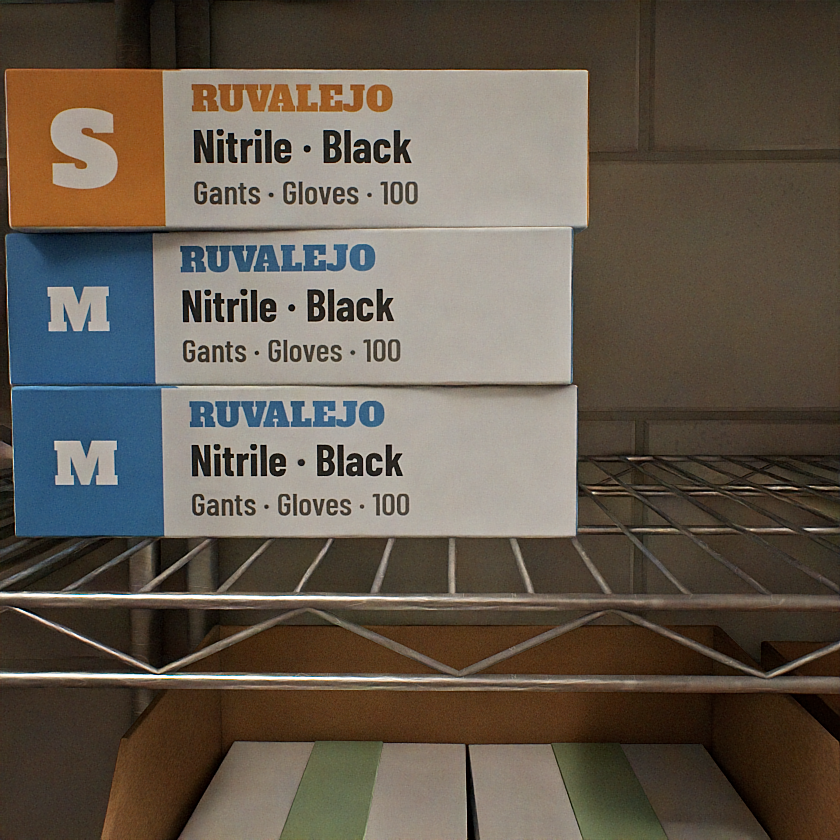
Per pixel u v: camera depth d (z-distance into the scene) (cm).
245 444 42.3
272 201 41.4
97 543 57.2
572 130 41.4
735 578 78.8
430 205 41.5
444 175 41.5
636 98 76.7
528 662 73.4
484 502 42.3
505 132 41.4
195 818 61.3
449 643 73.4
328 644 73.5
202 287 42.1
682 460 77.2
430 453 42.2
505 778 66.9
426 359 41.7
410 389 42.1
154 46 77.7
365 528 42.5
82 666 81.4
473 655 73.4
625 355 78.0
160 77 41.0
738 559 78.7
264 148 41.2
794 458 75.8
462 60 76.9
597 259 77.6
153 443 42.4
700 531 47.3
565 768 68.3
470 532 42.4
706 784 65.9
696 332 77.7
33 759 81.8
